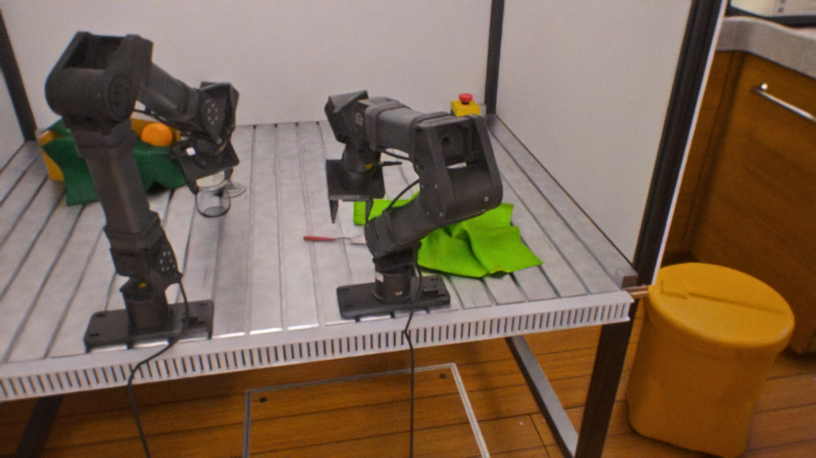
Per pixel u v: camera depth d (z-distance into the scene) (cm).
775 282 201.1
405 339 101.8
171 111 96.2
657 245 106.6
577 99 132.8
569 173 140.0
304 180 148.3
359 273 113.1
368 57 172.7
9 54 151.8
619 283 110.2
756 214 206.8
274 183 144.0
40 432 144.8
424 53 175.4
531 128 159.5
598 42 121.8
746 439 174.0
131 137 84.5
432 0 168.5
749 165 207.9
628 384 183.9
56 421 176.1
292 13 163.0
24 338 96.7
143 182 139.6
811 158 182.7
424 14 170.0
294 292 107.9
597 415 127.7
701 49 90.3
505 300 106.8
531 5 152.2
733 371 154.2
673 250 243.6
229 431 173.9
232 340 97.4
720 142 221.1
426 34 172.8
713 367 154.7
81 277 112.3
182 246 120.2
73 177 141.4
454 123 77.1
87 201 134.4
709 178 228.7
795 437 174.8
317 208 134.0
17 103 157.8
